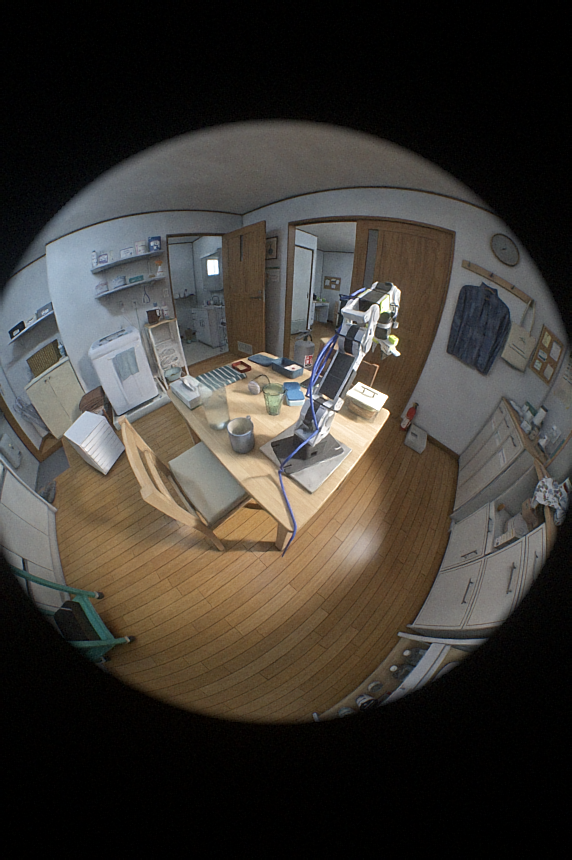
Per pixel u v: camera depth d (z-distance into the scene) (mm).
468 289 637
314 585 749
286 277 1851
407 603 558
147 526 928
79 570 508
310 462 539
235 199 1079
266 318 2472
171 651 344
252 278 1854
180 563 794
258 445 612
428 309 1041
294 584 759
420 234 668
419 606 514
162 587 654
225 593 699
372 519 1033
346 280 4172
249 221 1599
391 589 659
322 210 1032
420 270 893
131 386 1586
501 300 450
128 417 1616
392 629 452
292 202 1116
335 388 465
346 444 620
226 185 746
